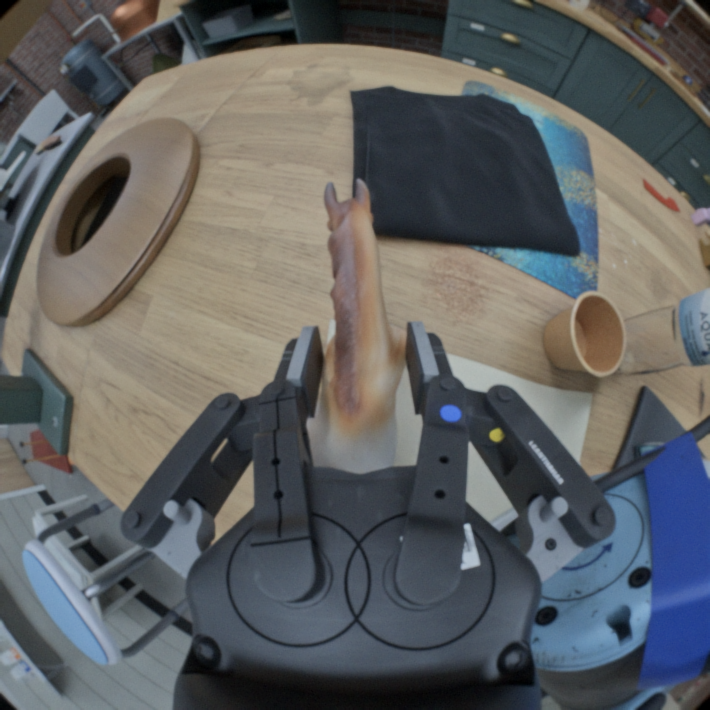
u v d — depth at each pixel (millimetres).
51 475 1100
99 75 950
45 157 385
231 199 269
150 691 357
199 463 69
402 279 247
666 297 224
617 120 626
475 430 85
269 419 80
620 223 238
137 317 263
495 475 81
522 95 269
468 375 233
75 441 256
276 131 278
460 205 244
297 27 772
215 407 84
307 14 738
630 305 228
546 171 239
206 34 801
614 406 219
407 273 247
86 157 328
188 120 299
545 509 53
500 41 593
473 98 266
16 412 194
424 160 238
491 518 218
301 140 273
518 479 69
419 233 236
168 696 385
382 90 274
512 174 237
